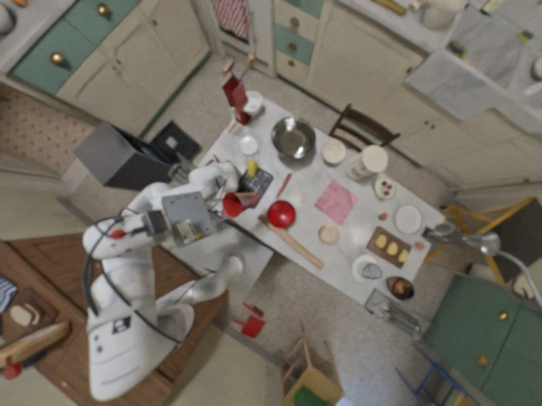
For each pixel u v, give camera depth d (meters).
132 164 1.029
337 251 0.691
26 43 0.672
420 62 0.804
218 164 0.440
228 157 0.727
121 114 1.223
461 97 0.808
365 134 1.582
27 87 0.912
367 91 1.155
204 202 0.338
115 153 0.980
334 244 0.694
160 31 1.110
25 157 1.516
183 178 0.594
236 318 1.390
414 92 0.955
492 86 0.693
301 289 1.424
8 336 0.567
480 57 0.865
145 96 1.299
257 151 0.731
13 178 1.163
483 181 1.189
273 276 1.434
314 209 0.708
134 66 1.110
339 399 0.920
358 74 1.080
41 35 0.700
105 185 0.969
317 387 0.926
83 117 1.242
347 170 0.692
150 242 0.242
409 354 1.370
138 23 0.980
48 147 1.530
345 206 0.710
